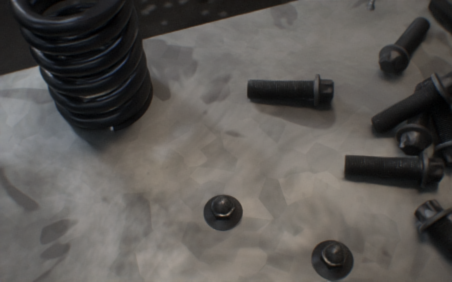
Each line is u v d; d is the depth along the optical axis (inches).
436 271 14.79
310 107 17.99
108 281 14.88
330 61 19.08
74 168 16.92
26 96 18.57
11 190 16.55
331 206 15.96
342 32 19.84
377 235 15.41
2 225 15.91
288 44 19.58
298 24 20.12
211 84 18.65
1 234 15.75
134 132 17.62
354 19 20.19
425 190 16.16
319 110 17.91
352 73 18.75
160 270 15.02
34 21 13.87
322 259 14.74
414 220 15.64
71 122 17.46
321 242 15.27
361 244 15.28
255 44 19.62
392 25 19.96
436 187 16.21
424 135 16.25
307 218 15.76
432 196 16.05
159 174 16.72
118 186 16.52
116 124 17.40
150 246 15.42
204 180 16.56
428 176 15.63
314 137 17.32
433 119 16.69
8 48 67.58
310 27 20.02
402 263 14.94
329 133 17.39
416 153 16.30
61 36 13.97
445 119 16.35
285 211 15.91
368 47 19.39
